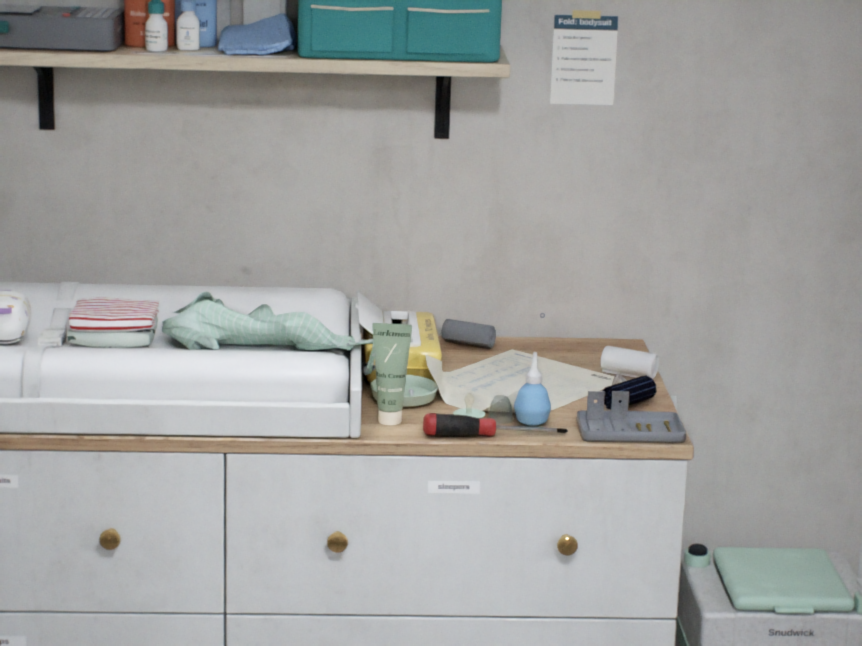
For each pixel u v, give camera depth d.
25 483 2.723
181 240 3.164
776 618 3.048
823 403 3.285
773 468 3.315
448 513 2.759
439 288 3.203
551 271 3.201
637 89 3.120
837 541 3.358
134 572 2.768
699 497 3.325
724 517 3.337
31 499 2.730
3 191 3.130
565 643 2.824
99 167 3.125
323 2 2.891
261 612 2.792
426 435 2.749
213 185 3.140
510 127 3.130
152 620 2.790
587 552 2.784
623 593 2.804
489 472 2.744
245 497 2.741
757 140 3.151
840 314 3.241
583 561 2.788
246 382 2.715
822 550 3.229
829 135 3.153
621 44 3.098
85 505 2.736
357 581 2.784
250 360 2.728
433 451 2.729
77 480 2.725
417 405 2.855
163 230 3.158
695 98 3.128
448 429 2.732
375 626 2.805
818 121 3.146
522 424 2.804
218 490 2.737
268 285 3.191
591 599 2.805
